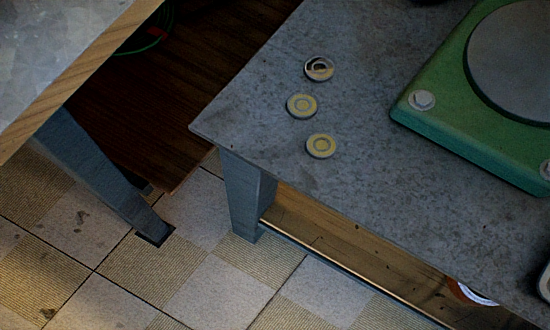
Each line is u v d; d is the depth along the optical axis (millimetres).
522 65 550
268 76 593
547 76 548
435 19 616
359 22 611
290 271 1338
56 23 490
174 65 1208
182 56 1214
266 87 590
